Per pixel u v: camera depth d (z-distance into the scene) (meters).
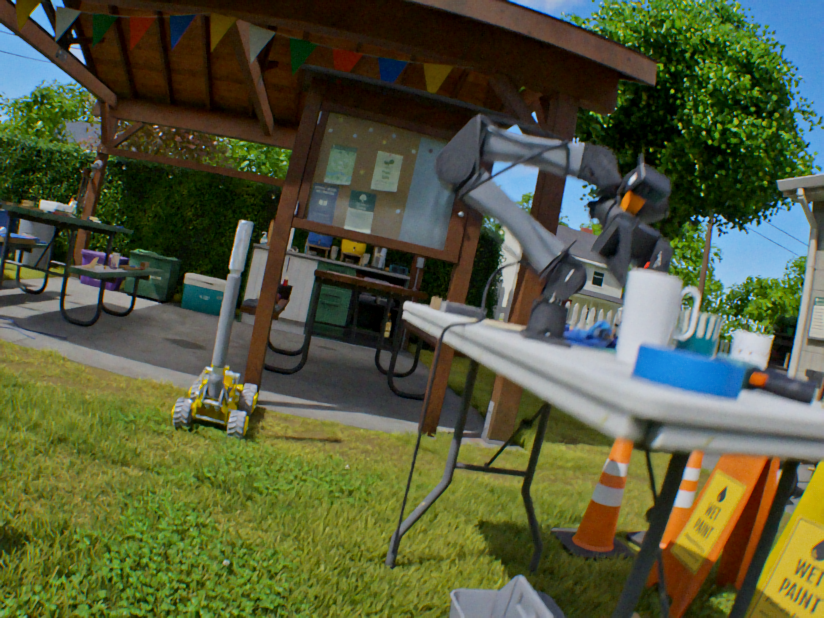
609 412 0.464
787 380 0.672
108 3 2.786
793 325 8.338
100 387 2.424
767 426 0.448
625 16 7.408
